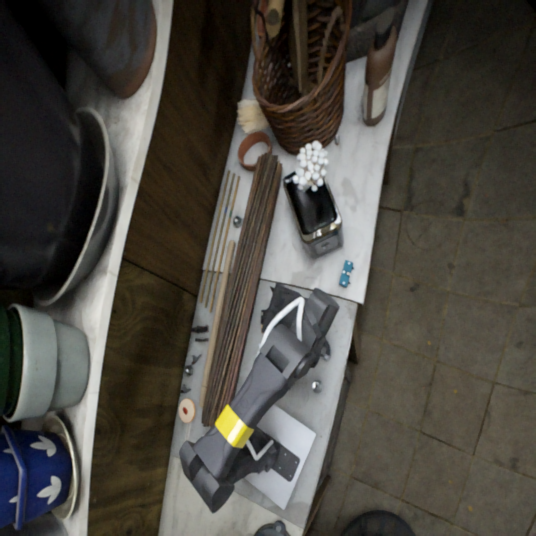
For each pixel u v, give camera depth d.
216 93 0.771
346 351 0.776
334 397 0.800
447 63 1.245
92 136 0.334
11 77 0.198
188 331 1.028
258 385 0.462
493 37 1.168
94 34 0.269
